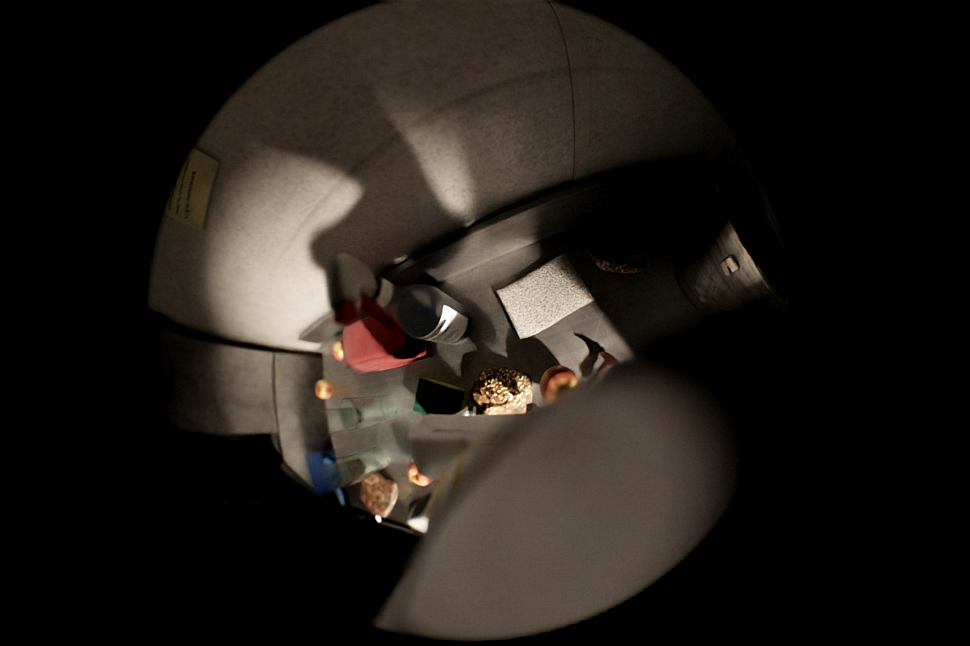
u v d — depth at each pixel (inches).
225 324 11.48
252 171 3.81
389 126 5.31
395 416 15.47
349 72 2.60
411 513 4.16
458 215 11.35
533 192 10.59
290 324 17.11
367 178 7.25
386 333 14.22
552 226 12.69
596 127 6.17
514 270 14.41
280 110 2.46
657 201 10.53
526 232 12.86
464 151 7.35
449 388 12.93
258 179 4.33
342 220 8.92
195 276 5.14
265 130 2.74
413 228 11.38
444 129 6.10
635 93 3.53
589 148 7.52
